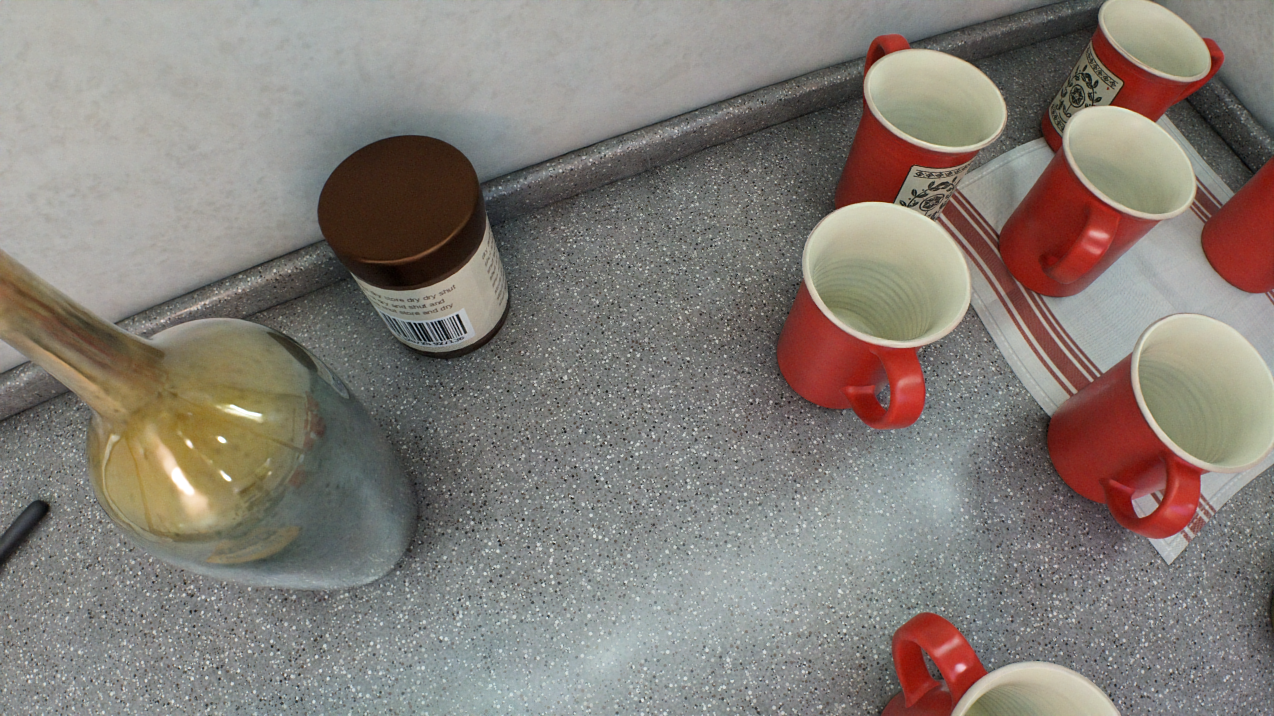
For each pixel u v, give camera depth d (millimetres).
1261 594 377
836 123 533
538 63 402
